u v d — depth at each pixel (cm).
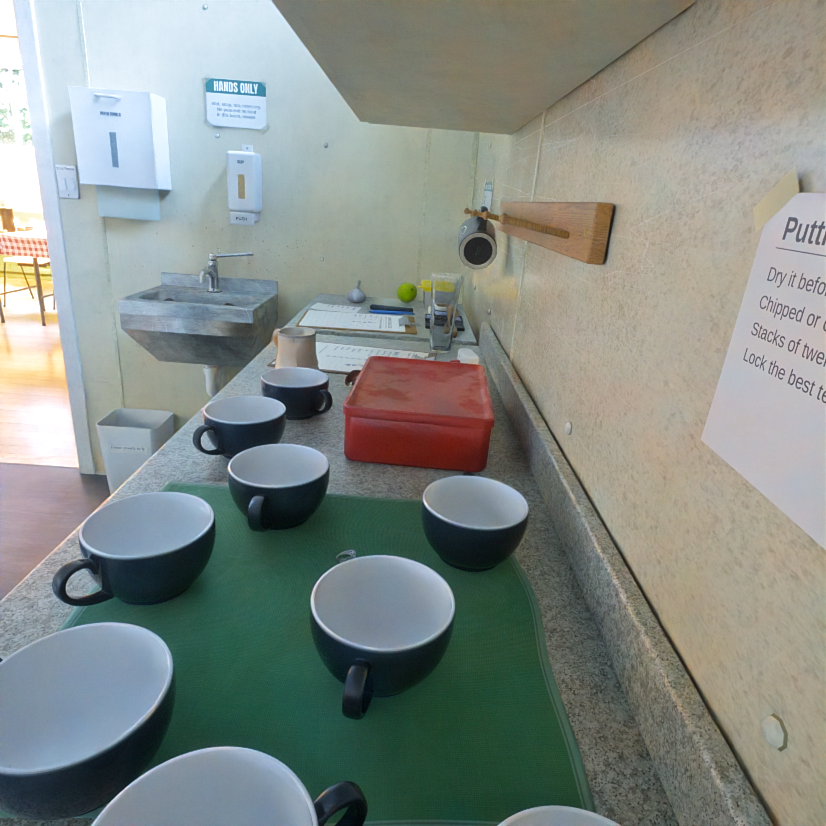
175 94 200.1
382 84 81.6
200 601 47.6
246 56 195.8
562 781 34.9
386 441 73.3
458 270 219.8
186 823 29.1
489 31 53.0
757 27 34.5
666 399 42.9
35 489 235.2
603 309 58.4
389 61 67.6
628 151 54.6
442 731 37.6
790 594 28.1
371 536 58.7
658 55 49.1
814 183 28.5
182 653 42.2
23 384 349.5
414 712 38.9
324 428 85.2
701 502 36.9
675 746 33.9
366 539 58.1
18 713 33.8
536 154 98.3
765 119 33.0
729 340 35.0
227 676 40.6
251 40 194.2
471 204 211.2
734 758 30.7
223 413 77.2
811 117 29.1
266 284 221.1
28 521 213.4
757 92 34.0
